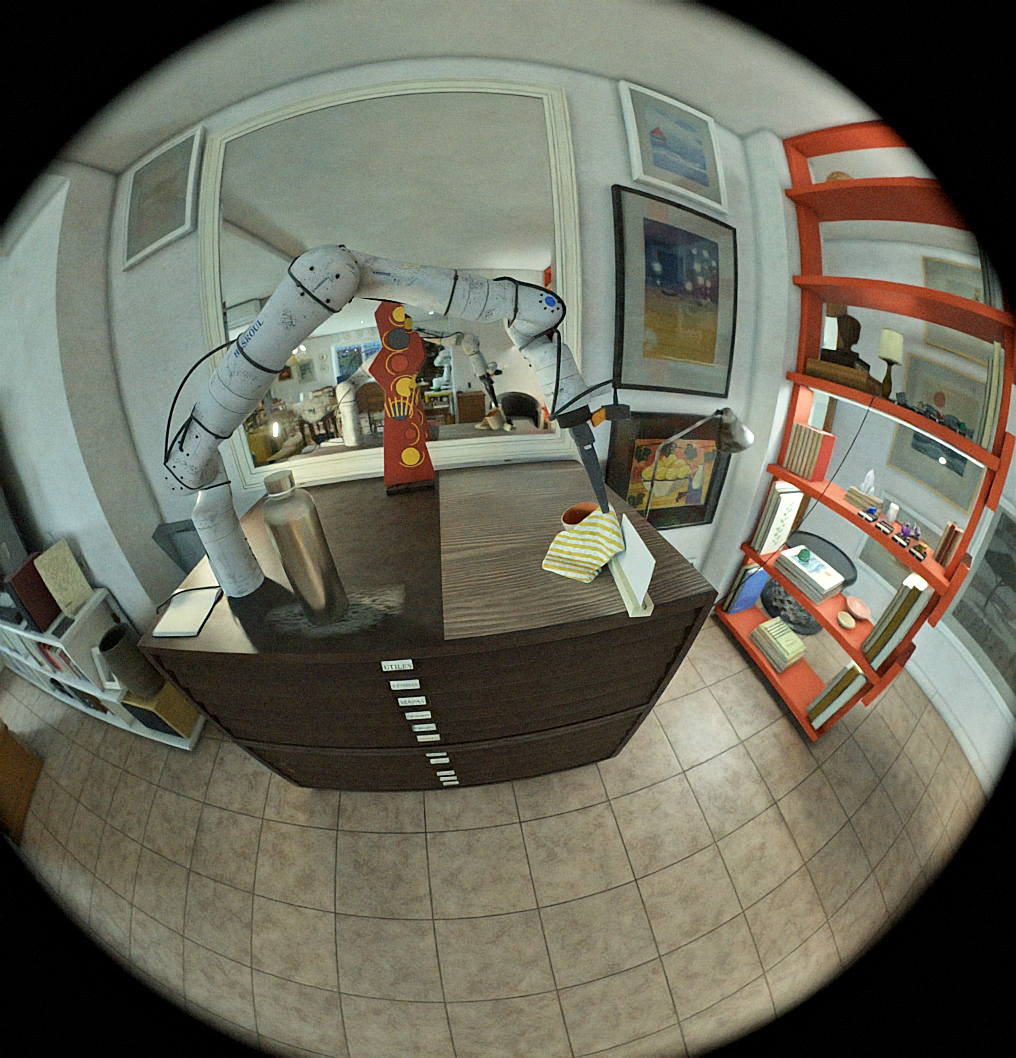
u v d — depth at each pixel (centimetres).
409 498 92.9
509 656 51.4
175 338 70.6
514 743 70.4
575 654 55.2
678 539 149.7
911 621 43.3
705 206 66.7
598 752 88.9
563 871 66.6
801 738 83.8
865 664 60.5
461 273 35.9
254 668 46.8
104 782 53.1
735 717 105.3
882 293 33.8
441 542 71.3
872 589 119.8
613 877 61.5
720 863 53.8
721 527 146.8
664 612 50.8
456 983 30.6
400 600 55.5
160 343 69.3
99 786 49.3
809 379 80.3
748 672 123.8
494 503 87.2
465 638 47.6
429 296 36.4
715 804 75.1
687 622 55.1
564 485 96.2
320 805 85.8
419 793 94.9
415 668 49.5
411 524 79.3
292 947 31.8
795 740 84.4
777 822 57.6
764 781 75.1
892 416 51.8
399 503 90.3
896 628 49.8
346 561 66.3
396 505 89.2
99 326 50.2
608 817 82.0
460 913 54.9
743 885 42.2
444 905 57.3
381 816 85.5
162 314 63.9
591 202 70.1
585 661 55.9
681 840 67.1
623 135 52.5
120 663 68.1
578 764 91.8
